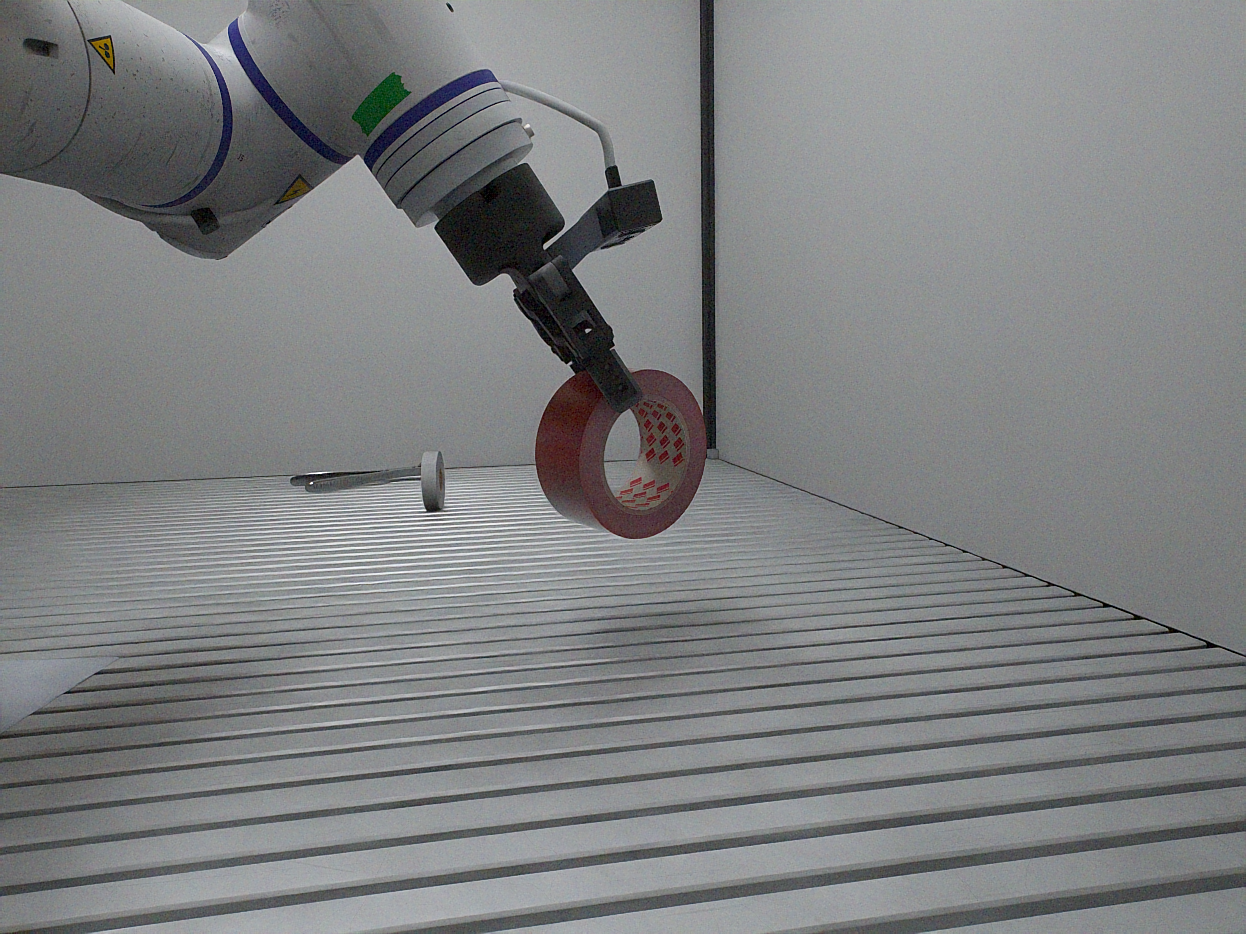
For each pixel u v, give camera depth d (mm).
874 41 983
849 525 997
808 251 1186
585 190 1561
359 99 522
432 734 463
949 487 873
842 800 386
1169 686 507
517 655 591
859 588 735
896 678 527
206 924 312
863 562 815
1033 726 457
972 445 831
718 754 432
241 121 512
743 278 1451
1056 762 422
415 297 1532
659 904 324
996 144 775
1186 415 589
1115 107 638
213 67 495
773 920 306
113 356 1456
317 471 1539
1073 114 680
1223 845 347
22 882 342
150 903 325
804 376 1218
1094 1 655
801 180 1199
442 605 704
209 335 1479
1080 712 474
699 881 329
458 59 527
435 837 370
